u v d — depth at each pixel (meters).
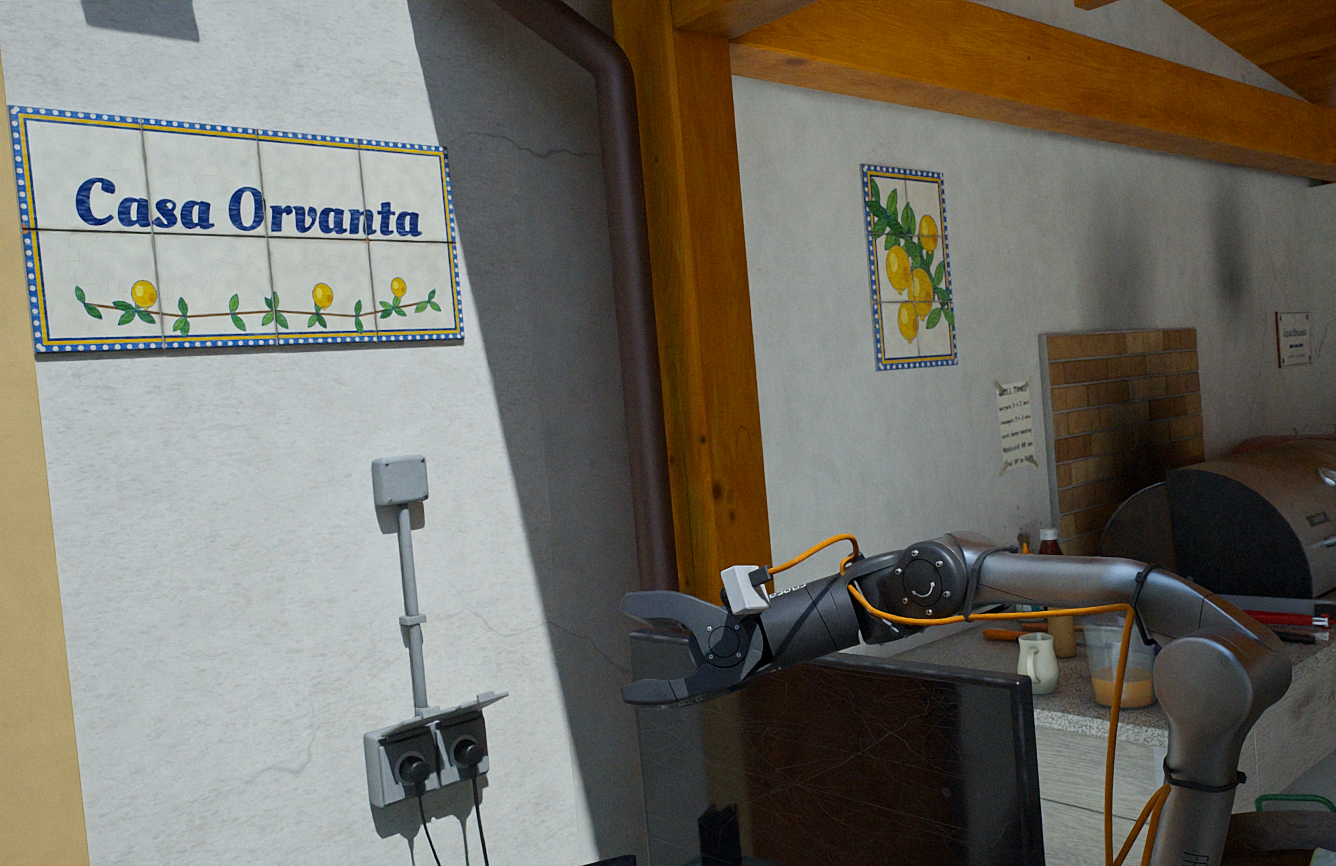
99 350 1.381
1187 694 0.739
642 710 1.438
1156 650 2.251
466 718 1.660
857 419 2.358
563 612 1.842
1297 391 3.985
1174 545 2.645
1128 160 3.193
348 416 1.604
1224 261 3.606
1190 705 0.739
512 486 1.784
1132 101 2.750
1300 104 3.490
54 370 1.355
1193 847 0.766
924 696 1.133
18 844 1.310
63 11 1.374
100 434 1.387
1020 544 2.760
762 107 2.194
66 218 1.361
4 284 1.318
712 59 1.800
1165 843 0.779
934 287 2.539
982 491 2.658
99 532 1.383
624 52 1.737
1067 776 1.933
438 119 1.715
